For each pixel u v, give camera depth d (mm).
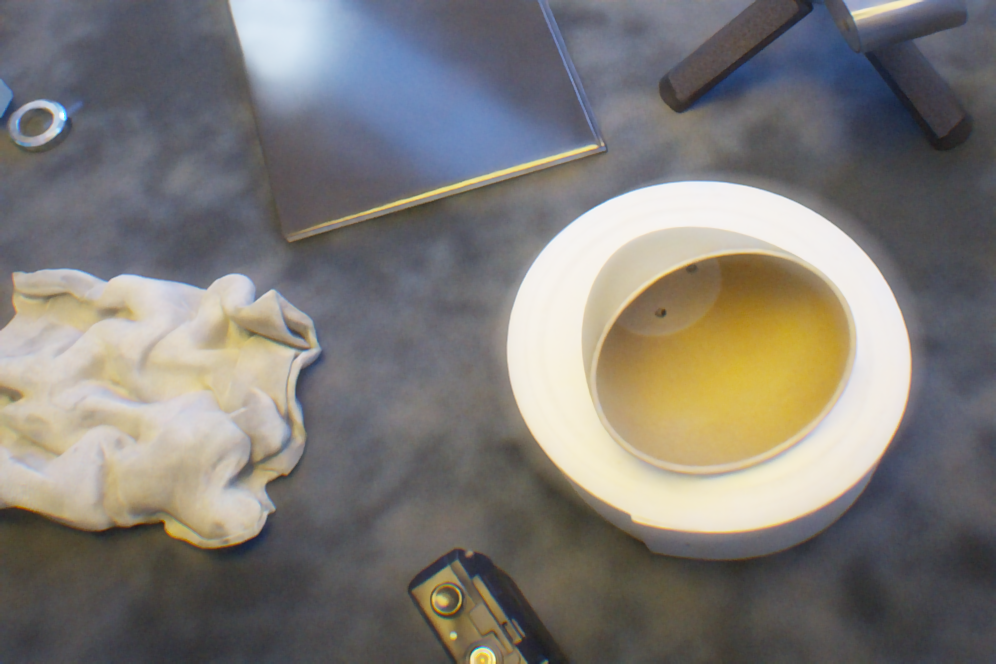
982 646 575
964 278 656
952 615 582
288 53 766
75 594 635
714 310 567
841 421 529
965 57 718
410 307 686
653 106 727
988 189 678
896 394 532
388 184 713
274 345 658
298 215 711
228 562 633
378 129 731
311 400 667
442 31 759
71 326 690
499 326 674
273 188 721
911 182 685
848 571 595
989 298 649
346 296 694
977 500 604
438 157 717
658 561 607
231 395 642
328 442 655
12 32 812
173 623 622
